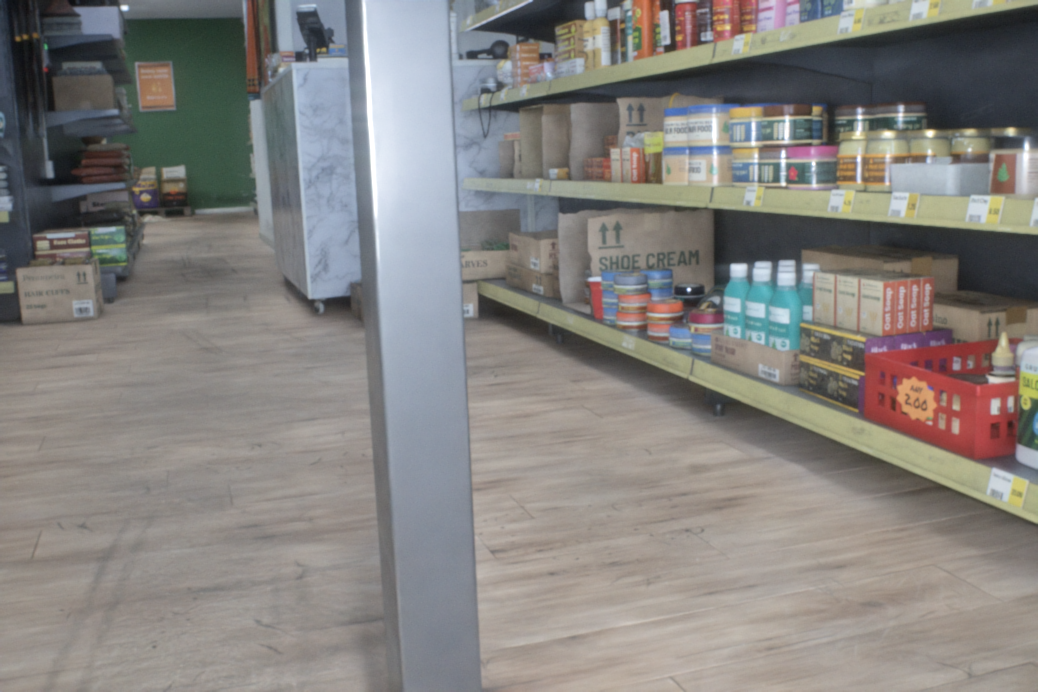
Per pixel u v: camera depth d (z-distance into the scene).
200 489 1.902
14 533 1.699
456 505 0.420
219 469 2.023
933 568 1.418
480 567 1.493
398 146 0.389
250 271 5.773
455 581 0.426
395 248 0.395
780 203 1.938
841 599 1.336
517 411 2.390
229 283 5.226
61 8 5.280
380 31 0.380
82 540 1.656
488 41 5.282
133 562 1.555
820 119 2.122
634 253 2.917
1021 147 1.412
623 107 2.739
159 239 8.740
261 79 6.917
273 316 4.029
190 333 3.699
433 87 0.390
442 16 0.386
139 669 1.220
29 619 1.364
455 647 0.430
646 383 2.622
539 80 3.217
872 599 1.331
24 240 4.414
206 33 12.798
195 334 3.672
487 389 2.627
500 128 4.100
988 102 1.942
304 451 2.129
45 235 4.523
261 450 2.148
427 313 0.403
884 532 1.557
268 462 2.059
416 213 0.396
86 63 5.799
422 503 0.416
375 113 0.385
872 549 1.494
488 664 1.205
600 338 2.718
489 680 1.168
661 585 1.404
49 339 3.694
